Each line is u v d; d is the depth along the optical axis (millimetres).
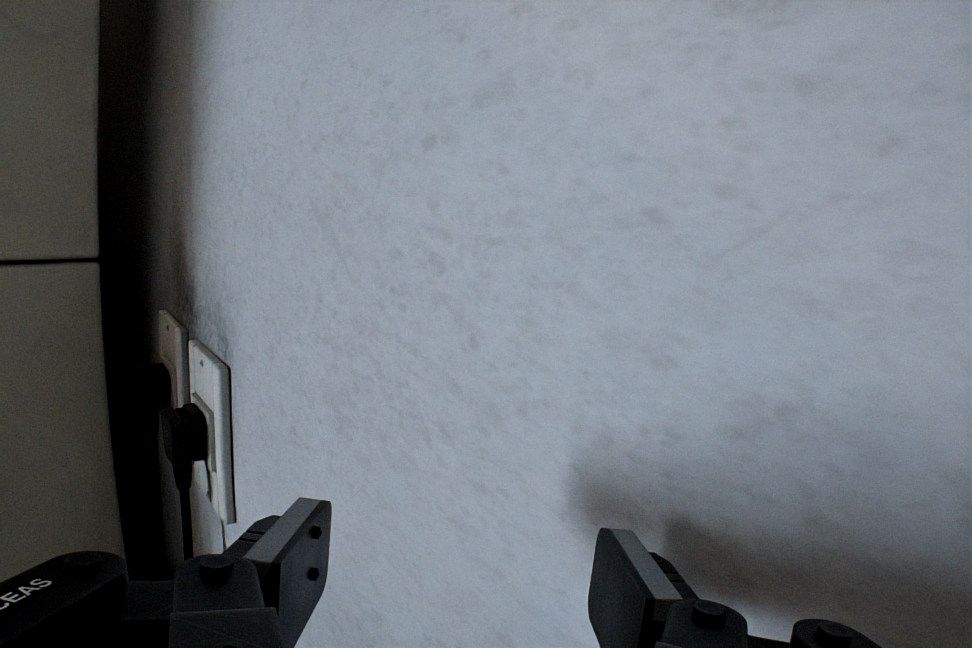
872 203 98
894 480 99
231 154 335
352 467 252
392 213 212
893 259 96
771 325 115
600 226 145
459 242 185
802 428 111
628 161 137
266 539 98
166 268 478
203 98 373
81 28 412
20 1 381
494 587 188
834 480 107
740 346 120
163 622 74
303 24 255
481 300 180
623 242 140
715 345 125
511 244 168
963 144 86
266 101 291
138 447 676
